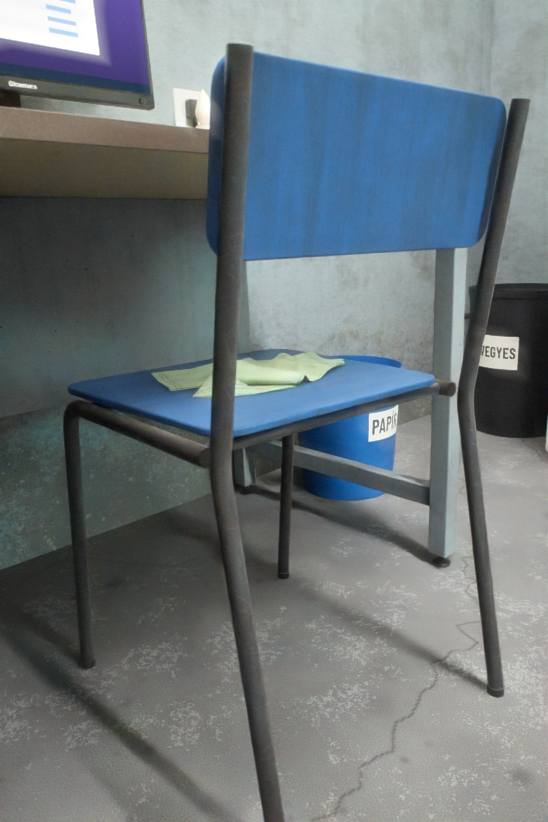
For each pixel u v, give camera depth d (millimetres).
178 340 1485
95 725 905
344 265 1946
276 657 1038
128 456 1526
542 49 2196
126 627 1133
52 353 1282
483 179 789
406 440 2103
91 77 1116
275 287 1766
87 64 1109
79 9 1092
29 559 1393
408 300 2197
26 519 1375
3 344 1213
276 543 1425
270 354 1096
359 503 1622
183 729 892
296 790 787
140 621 1150
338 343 1982
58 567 1353
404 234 730
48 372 1282
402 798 770
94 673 1015
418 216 735
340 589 1231
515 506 1572
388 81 641
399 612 1149
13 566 1364
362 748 848
